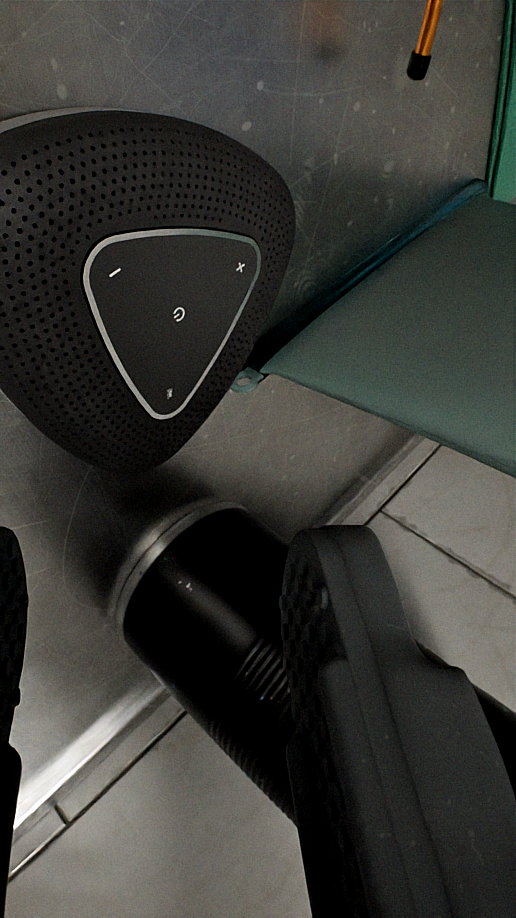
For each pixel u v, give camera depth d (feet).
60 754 0.962
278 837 0.932
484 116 0.975
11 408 0.555
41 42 0.401
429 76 0.793
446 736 0.174
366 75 0.693
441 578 1.254
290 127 0.645
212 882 0.889
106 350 0.477
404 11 0.681
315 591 0.239
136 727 1.074
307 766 0.231
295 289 0.812
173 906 0.865
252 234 0.535
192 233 0.477
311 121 0.665
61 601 0.761
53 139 0.372
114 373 0.492
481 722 0.181
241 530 0.882
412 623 1.188
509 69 0.945
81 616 0.812
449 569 1.268
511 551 1.282
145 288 0.470
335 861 0.194
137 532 0.815
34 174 0.364
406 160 0.859
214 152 0.468
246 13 0.520
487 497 1.396
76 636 0.827
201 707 0.763
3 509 0.609
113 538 0.780
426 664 0.197
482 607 1.195
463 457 1.494
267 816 0.958
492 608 1.191
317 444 1.119
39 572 0.701
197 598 0.792
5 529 0.235
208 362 0.578
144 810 0.981
